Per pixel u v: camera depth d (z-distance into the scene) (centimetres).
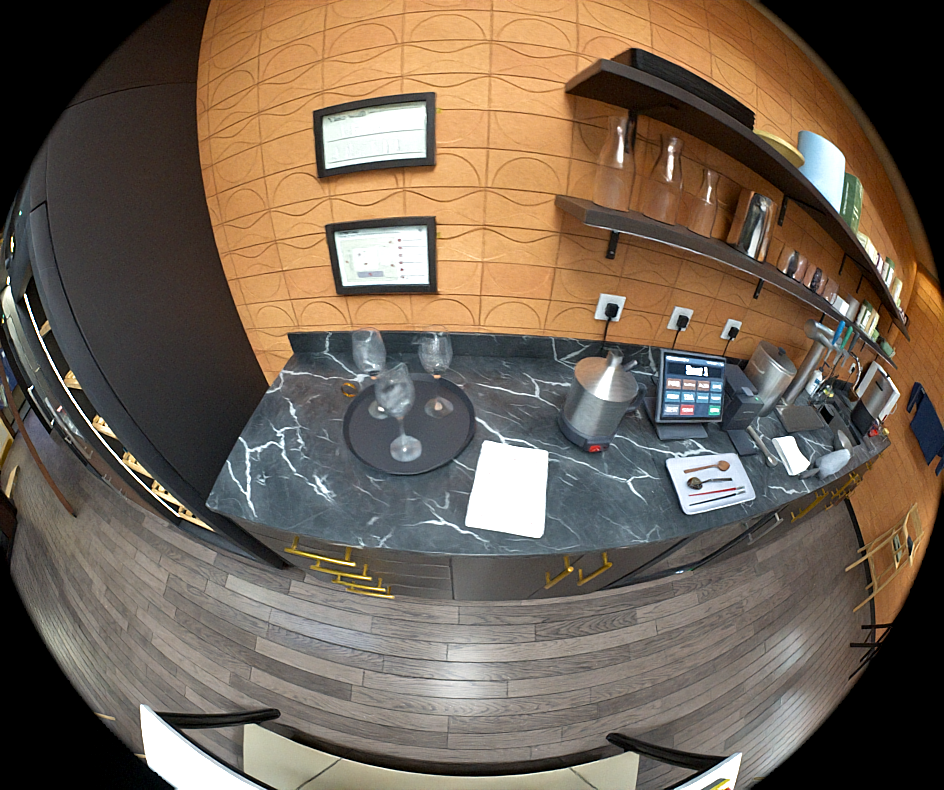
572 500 57.9
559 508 56.6
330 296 82.1
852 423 67.3
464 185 61.0
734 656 65.8
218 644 75.4
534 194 61.5
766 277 44.1
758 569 99.4
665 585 109.3
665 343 88.0
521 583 77.9
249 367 93.9
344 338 90.6
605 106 43.0
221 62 24.6
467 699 78.3
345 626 99.7
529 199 62.5
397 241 70.4
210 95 31.8
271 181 56.5
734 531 77.7
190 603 85.9
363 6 24.0
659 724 52.7
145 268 40.9
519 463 64.2
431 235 68.1
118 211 25.8
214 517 70.6
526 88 42.8
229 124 41.3
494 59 37.9
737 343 84.0
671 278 72.1
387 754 54.1
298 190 59.6
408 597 113.4
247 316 85.8
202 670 60.1
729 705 43.1
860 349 67.2
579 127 48.2
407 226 67.6
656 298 77.3
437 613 108.5
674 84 23.4
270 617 95.3
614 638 94.1
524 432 71.6
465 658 93.0
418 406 76.7
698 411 65.2
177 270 52.8
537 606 110.4
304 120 46.3
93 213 18.2
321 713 64.9
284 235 68.0
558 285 78.0
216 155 46.9
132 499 102.5
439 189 61.8
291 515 52.8
